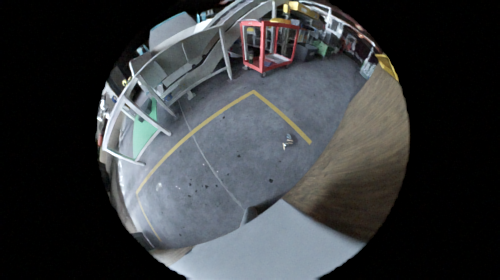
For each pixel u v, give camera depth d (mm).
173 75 794
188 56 695
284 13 595
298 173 787
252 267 55
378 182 91
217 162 843
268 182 772
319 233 71
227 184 770
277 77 1266
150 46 571
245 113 1026
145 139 694
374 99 303
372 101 332
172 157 857
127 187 584
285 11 534
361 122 418
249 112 1029
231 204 705
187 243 461
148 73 422
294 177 777
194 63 877
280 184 761
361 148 290
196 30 886
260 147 887
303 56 1420
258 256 85
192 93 1194
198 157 863
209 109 1066
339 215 155
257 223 244
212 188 756
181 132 970
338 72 1555
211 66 1032
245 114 1021
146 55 470
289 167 812
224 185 767
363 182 161
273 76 1275
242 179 786
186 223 588
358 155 286
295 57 1591
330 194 291
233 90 1168
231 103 1084
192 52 675
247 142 907
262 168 818
